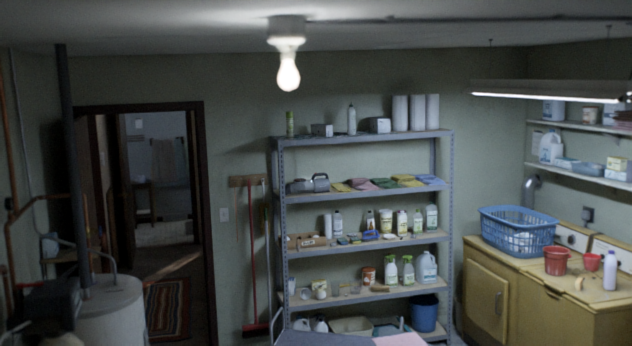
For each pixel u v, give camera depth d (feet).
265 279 14.354
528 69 15.218
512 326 12.507
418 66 14.442
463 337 14.842
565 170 13.086
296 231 14.351
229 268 14.069
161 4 4.000
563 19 5.776
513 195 15.779
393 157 14.683
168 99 13.039
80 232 8.386
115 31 6.182
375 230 13.949
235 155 13.641
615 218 12.562
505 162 15.542
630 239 12.186
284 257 13.173
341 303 13.745
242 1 3.978
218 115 13.383
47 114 11.005
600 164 12.534
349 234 14.328
